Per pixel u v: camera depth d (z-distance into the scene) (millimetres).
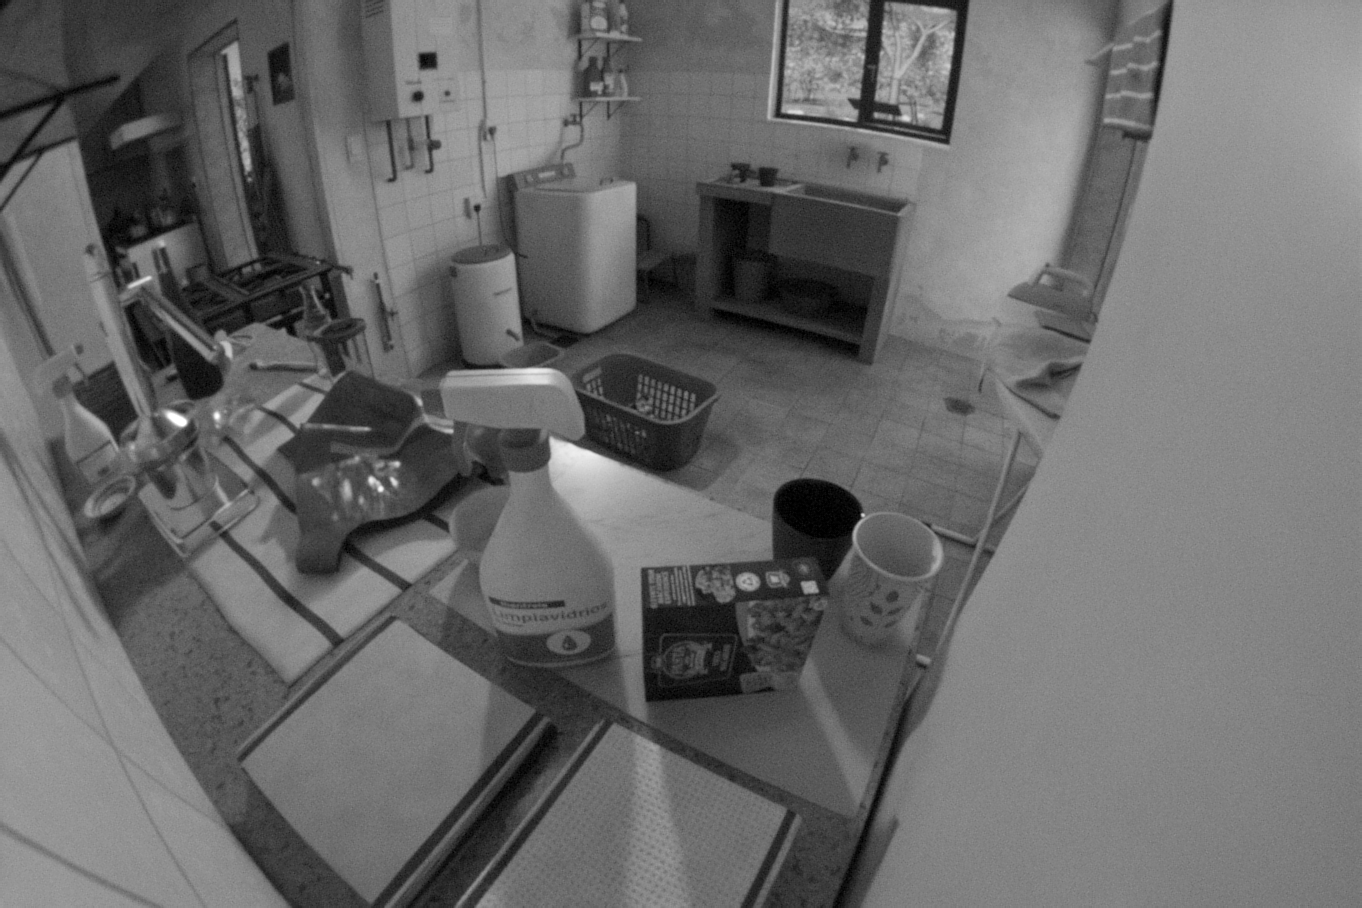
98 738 191
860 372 2900
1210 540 99
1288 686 56
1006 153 2442
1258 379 90
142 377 474
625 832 308
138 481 624
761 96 2932
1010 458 1365
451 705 386
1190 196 140
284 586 503
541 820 311
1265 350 88
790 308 3139
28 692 140
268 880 270
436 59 1886
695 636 382
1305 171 68
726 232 3186
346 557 545
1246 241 100
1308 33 55
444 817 316
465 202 2621
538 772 380
